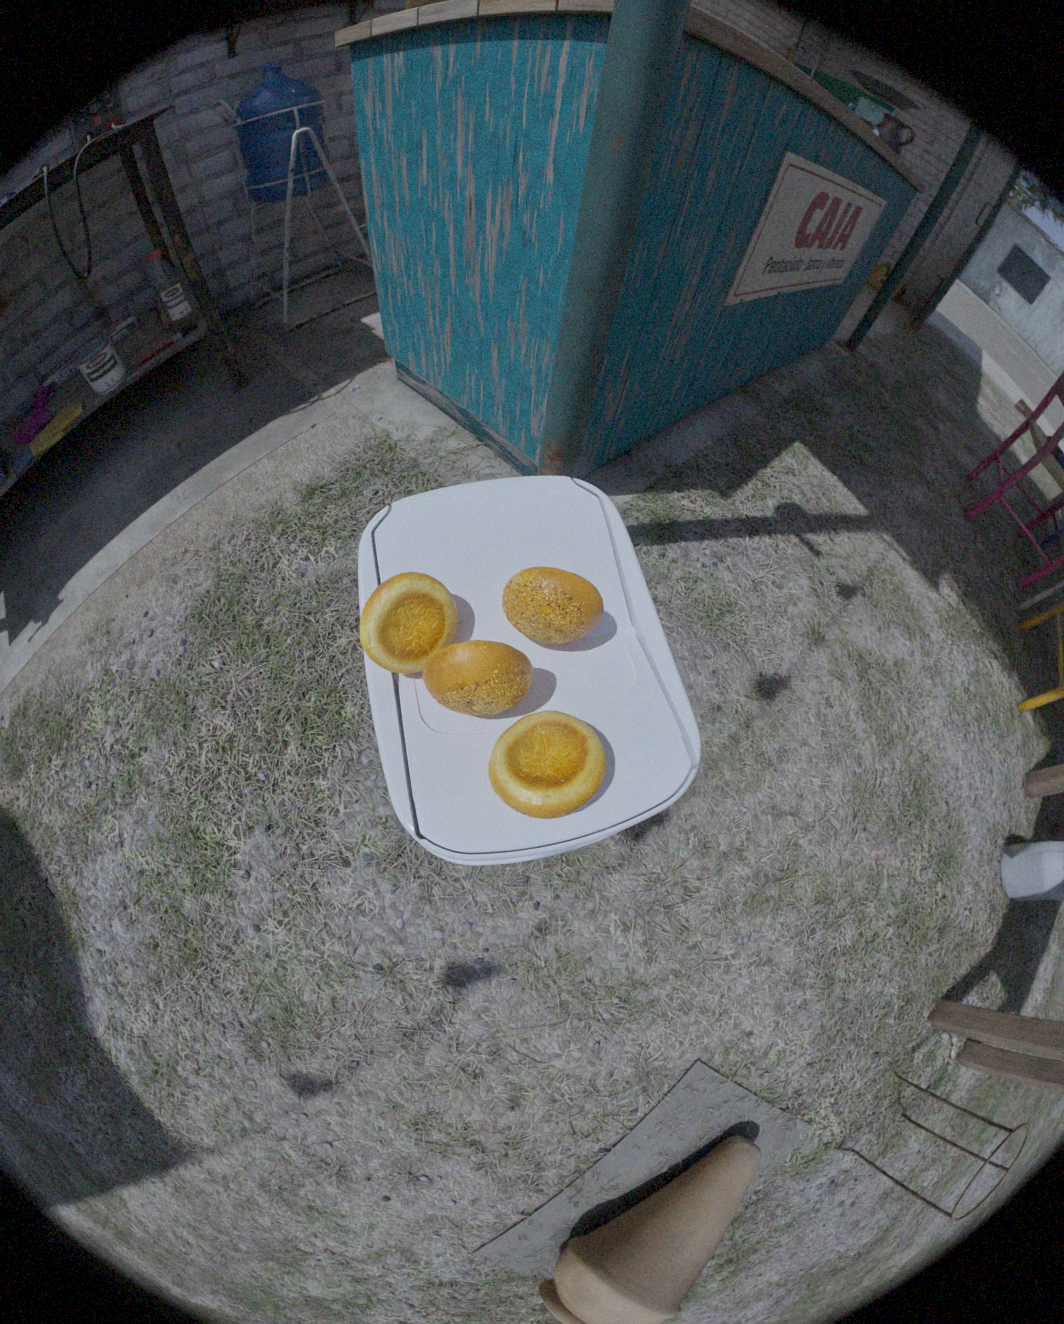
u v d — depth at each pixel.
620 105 0.176
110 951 0.549
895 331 1.718
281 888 0.641
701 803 0.740
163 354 0.780
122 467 0.908
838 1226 0.380
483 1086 0.556
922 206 1.336
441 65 0.256
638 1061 0.583
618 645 0.365
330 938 0.623
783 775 0.766
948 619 0.937
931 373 1.570
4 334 0.549
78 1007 0.488
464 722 0.327
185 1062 0.501
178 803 0.665
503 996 0.615
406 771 0.309
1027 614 1.007
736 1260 0.377
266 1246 0.346
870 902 0.688
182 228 0.530
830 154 0.368
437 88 0.298
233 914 0.615
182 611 0.784
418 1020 0.590
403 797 0.290
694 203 0.400
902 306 2.033
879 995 0.619
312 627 0.794
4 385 0.668
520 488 0.379
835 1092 0.545
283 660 0.769
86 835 0.615
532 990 0.616
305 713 0.729
